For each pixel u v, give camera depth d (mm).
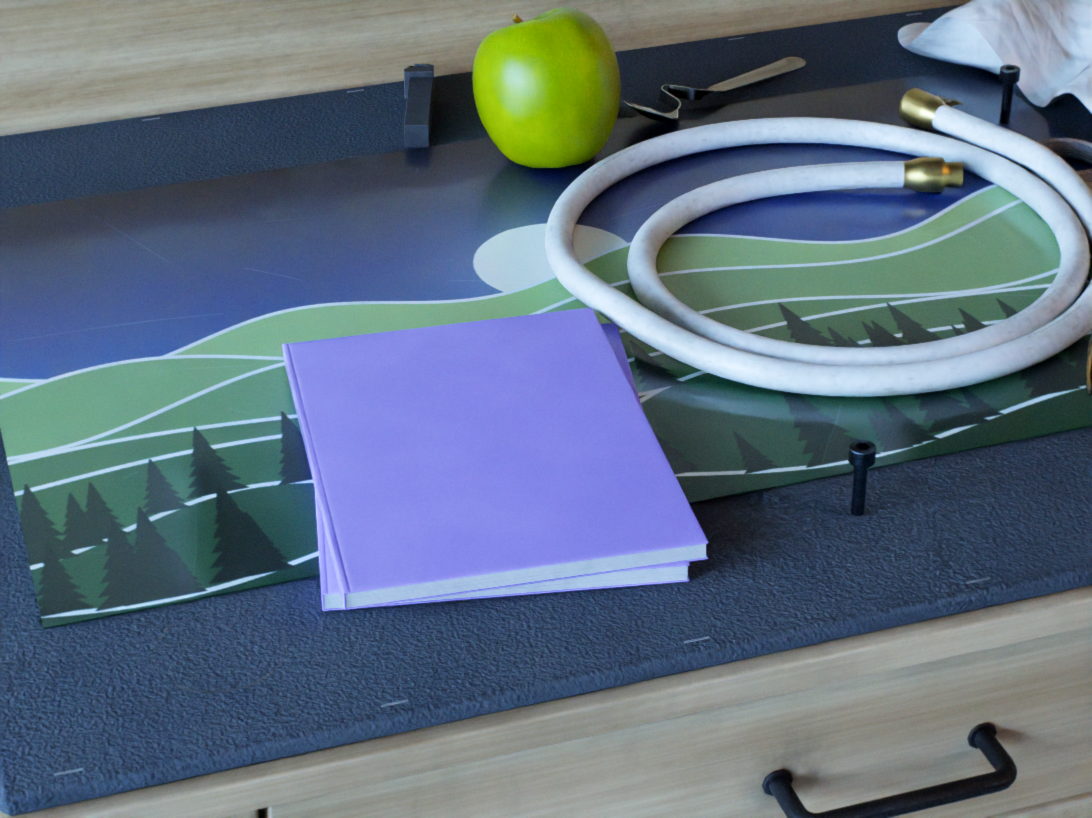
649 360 1202
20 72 1462
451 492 1061
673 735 1041
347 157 1429
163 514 1082
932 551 1052
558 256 1266
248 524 1074
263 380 1188
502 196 1373
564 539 1027
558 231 1295
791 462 1115
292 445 1133
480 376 1153
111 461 1122
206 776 940
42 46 1457
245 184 1391
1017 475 1107
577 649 992
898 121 1461
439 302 1259
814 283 1273
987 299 1255
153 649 995
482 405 1128
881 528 1069
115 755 934
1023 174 1354
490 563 1012
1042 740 1122
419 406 1128
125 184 1399
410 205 1364
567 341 1183
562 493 1060
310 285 1278
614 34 1583
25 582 1039
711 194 1340
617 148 1430
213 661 987
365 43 1527
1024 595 1032
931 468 1113
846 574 1037
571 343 1181
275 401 1170
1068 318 1202
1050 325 1196
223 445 1134
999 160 1371
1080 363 1194
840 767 1087
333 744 949
